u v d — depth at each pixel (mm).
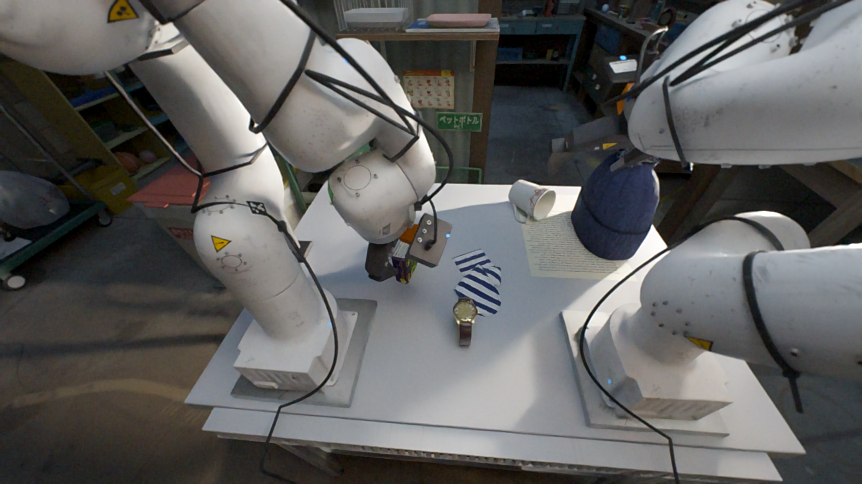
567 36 3652
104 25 169
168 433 1097
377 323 527
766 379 1187
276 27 191
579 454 383
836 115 160
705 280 203
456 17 948
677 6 2674
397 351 488
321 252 660
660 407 361
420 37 887
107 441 1080
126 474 1008
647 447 387
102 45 173
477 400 431
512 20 3308
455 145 1379
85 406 1170
